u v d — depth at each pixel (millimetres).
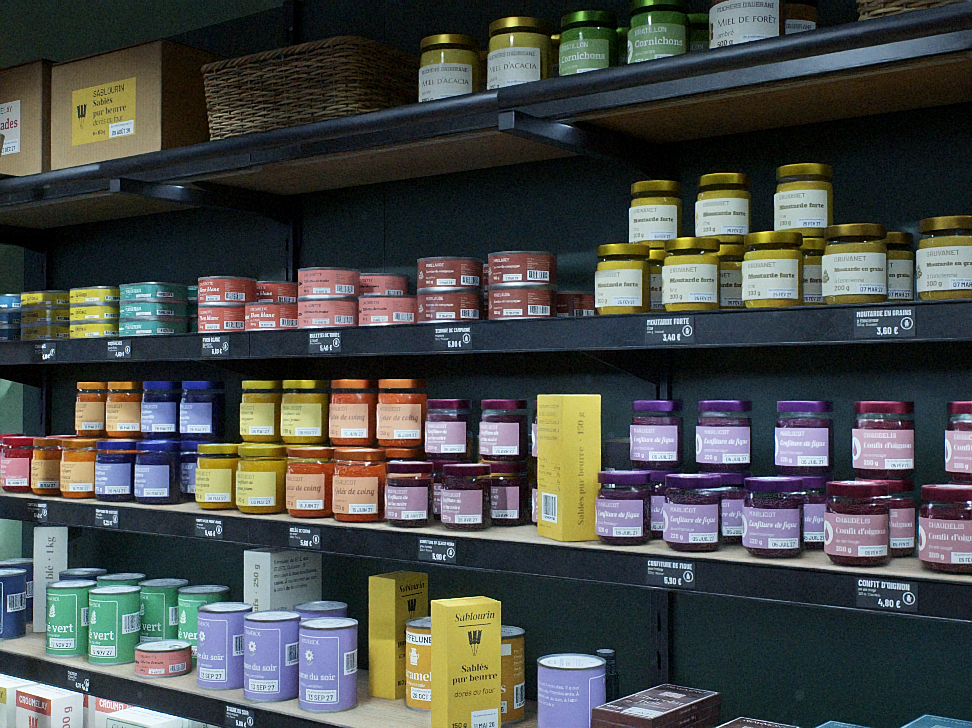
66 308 2093
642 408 1480
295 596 1937
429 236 1917
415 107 1453
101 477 1981
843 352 1515
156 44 1934
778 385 1566
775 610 1563
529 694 1788
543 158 1758
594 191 1736
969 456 1252
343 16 2036
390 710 1709
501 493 1610
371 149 1657
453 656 1546
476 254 1861
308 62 1739
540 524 1508
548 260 1519
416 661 1708
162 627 2066
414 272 1934
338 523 1661
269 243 2133
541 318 1444
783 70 1271
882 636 1480
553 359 1773
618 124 1535
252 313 1779
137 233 2353
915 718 1455
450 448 1668
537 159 1765
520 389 1807
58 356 2025
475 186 1864
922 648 1451
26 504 2072
